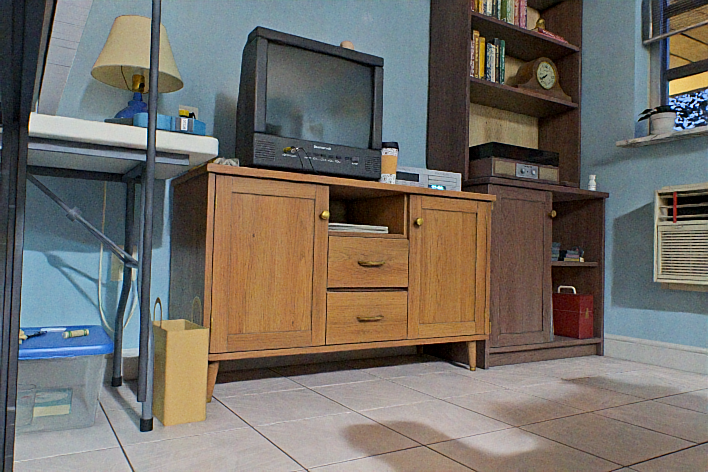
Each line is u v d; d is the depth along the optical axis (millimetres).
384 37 2466
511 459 1215
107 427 1363
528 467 1171
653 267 2431
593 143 2714
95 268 1834
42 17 515
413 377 2022
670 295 2363
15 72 706
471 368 2164
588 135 2740
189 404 1418
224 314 1600
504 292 2267
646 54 2594
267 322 1676
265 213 1678
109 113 1864
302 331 1731
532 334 2344
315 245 1759
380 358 2385
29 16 513
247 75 1713
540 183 2363
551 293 2466
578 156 2740
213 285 1584
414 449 1263
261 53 1663
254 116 1651
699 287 2252
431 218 2019
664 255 2264
